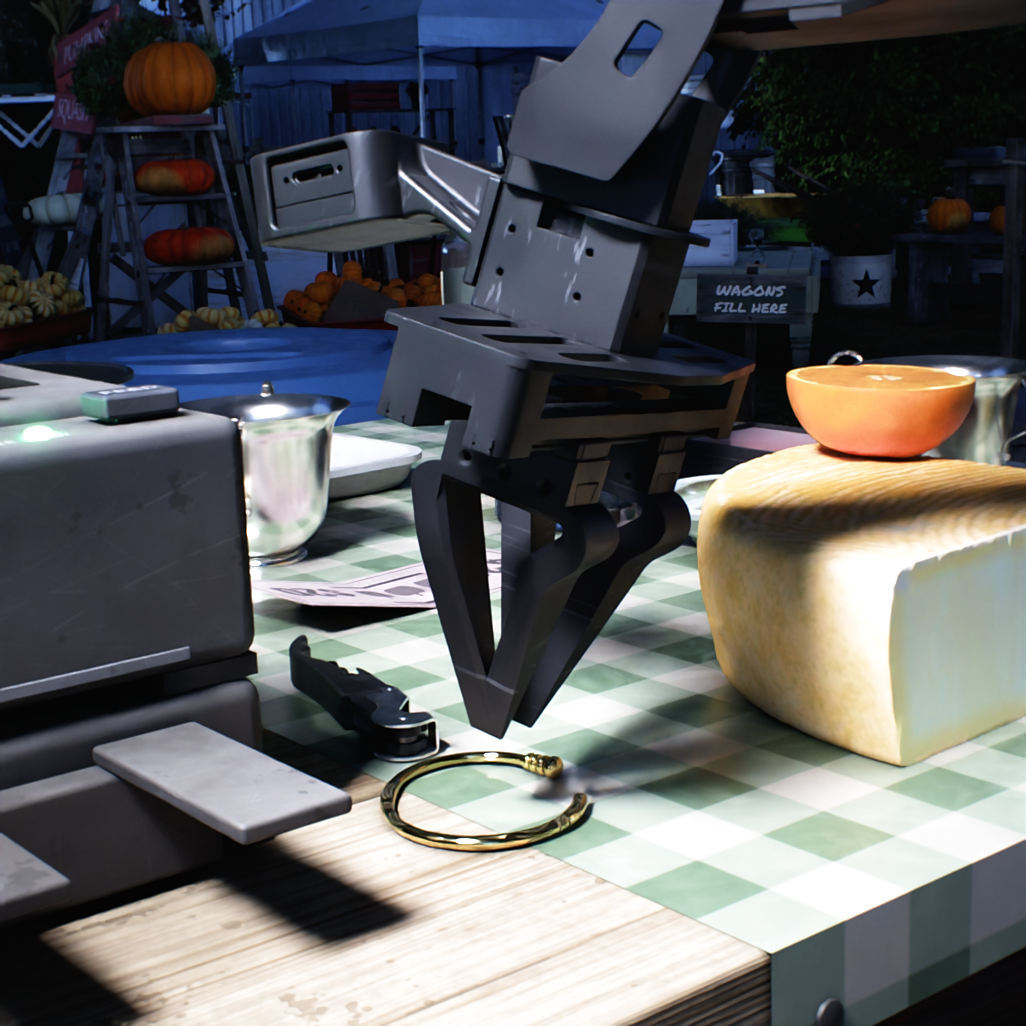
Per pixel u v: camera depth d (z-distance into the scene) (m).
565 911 0.433
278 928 0.429
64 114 8.240
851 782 0.512
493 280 0.467
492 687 0.475
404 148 0.483
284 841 0.483
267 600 0.744
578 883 0.449
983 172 9.052
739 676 0.587
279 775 0.418
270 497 0.783
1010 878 0.465
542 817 0.493
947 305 8.670
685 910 0.431
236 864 0.469
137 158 6.914
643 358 0.458
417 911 0.436
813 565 0.529
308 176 0.491
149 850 0.446
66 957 0.417
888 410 0.646
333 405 0.825
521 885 0.449
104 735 0.446
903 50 12.891
